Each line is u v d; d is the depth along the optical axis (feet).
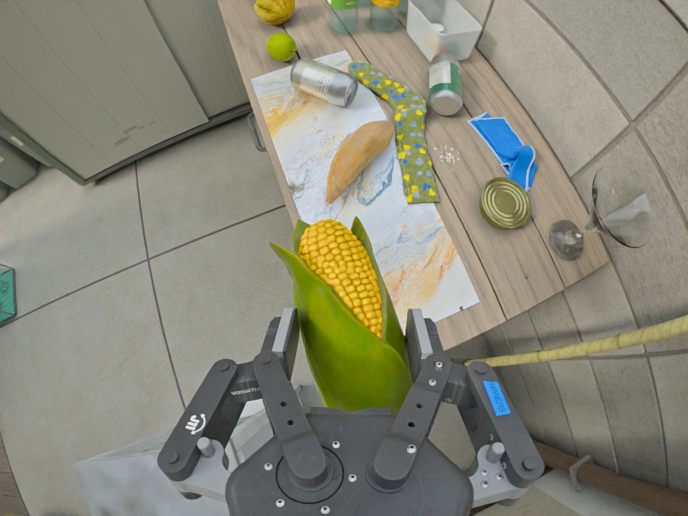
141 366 4.170
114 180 5.069
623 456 1.757
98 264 4.639
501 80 2.041
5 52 2.208
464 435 3.757
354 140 1.711
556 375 2.646
